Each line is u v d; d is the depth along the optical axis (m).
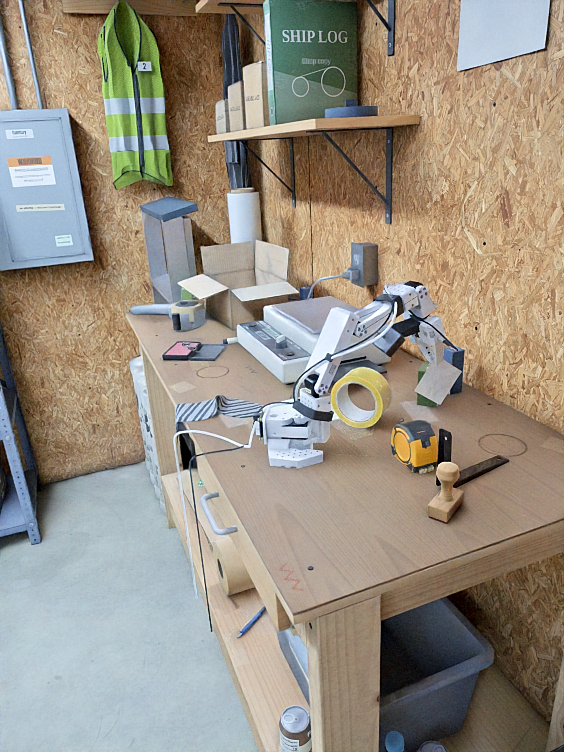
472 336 1.180
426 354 1.058
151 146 2.223
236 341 1.564
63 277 2.351
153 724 1.484
